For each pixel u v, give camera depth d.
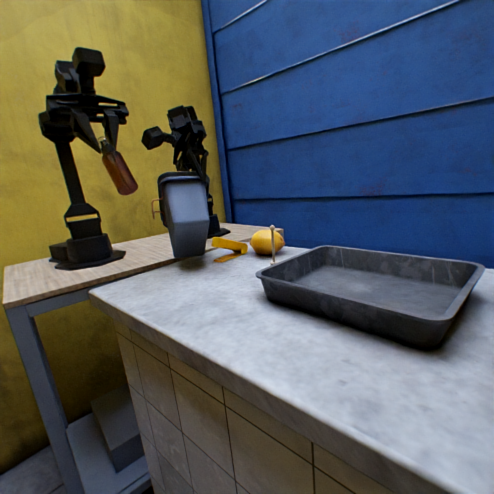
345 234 1.427
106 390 1.446
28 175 1.125
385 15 1.073
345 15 1.161
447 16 0.966
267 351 0.367
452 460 0.213
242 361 0.352
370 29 1.116
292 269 0.580
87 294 0.757
